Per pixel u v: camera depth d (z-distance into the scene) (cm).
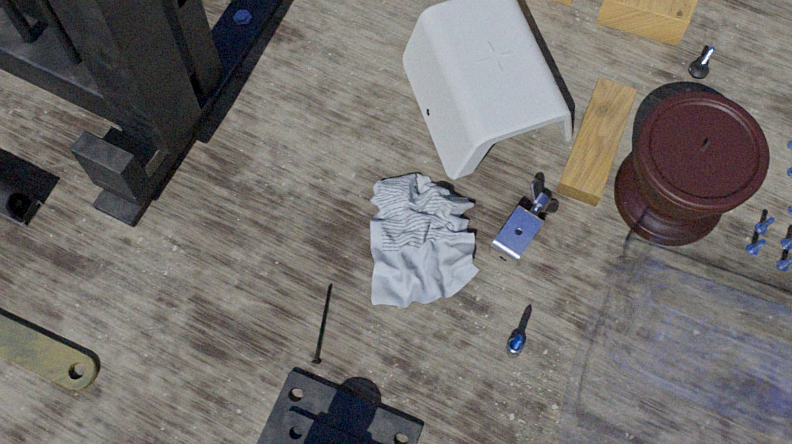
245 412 73.2
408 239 77.7
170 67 69.6
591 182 78.3
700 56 85.8
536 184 77.1
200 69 79.7
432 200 78.2
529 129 74.8
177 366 74.8
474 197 80.4
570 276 77.2
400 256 76.5
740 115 70.3
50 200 81.3
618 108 82.9
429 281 76.1
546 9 88.4
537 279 77.2
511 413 72.6
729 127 70.3
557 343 74.9
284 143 83.1
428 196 77.6
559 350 74.6
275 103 84.8
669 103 70.8
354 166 82.0
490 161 81.8
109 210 79.5
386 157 82.3
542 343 74.9
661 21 83.5
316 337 75.6
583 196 78.7
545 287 76.9
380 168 81.8
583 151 80.1
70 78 74.3
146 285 77.8
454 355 74.7
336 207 80.3
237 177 81.8
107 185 77.3
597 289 76.7
